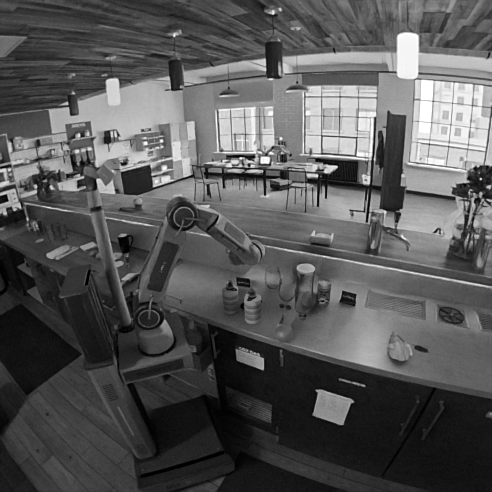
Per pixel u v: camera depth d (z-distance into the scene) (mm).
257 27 1991
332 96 6950
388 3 1365
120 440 1522
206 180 6434
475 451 882
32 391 1792
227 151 9084
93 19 1440
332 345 1099
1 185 4340
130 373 989
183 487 1276
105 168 918
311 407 1224
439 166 6317
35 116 4970
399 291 1403
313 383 1155
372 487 1208
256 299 1210
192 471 1208
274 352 1230
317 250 1525
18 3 979
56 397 1775
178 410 1503
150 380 2004
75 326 843
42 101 4103
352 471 1314
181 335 1159
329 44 2456
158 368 1029
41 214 3084
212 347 1429
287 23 1906
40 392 1795
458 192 1221
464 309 1210
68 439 1477
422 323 1162
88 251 2274
